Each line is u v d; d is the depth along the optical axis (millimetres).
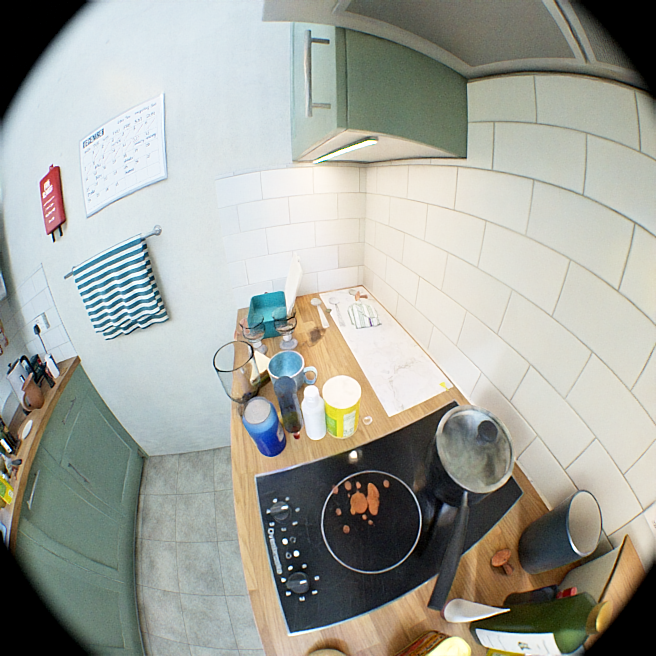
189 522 837
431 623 138
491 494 292
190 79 373
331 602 188
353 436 444
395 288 774
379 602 183
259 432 338
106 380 753
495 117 238
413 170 526
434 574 205
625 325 111
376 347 673
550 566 103
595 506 100
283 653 110
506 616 75
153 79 298
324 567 236
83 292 482
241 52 383
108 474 629
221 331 912
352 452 408
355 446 420
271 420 351
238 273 814
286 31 377
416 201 556
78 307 539
